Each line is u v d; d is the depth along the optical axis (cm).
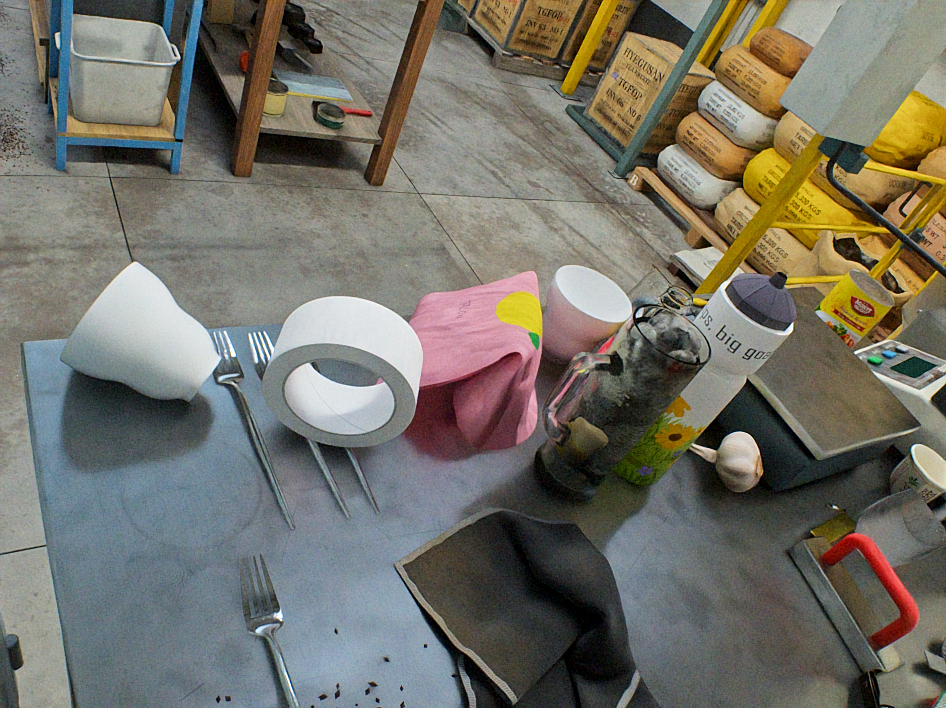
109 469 42.9
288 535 44.3
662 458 58.0
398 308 199.1
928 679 56.4
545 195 294.5
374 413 49.7
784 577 59.1
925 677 56.4
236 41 245.9
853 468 76.0
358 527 46.7
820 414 64.9
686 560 56.2
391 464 51.7
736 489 62.4
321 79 246.4
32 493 120.2
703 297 83.2
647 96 342.9
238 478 45.9
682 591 53.6
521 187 291.1
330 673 39.1
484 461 55.5
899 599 52.8
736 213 294.7
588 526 54.8
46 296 153.4
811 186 272.4
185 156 213.5
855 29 105.6
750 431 66.8
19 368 137.4
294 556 43.5
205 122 232.4
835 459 65.7
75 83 176.4
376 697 39.1
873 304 89.3
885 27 101.7
